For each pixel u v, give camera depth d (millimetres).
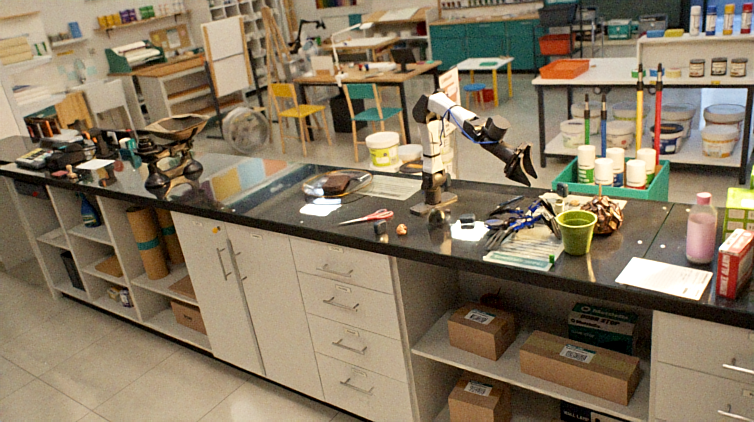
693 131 5141
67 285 4334
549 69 5148
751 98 4189
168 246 3656
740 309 1523
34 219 4180
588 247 1857
